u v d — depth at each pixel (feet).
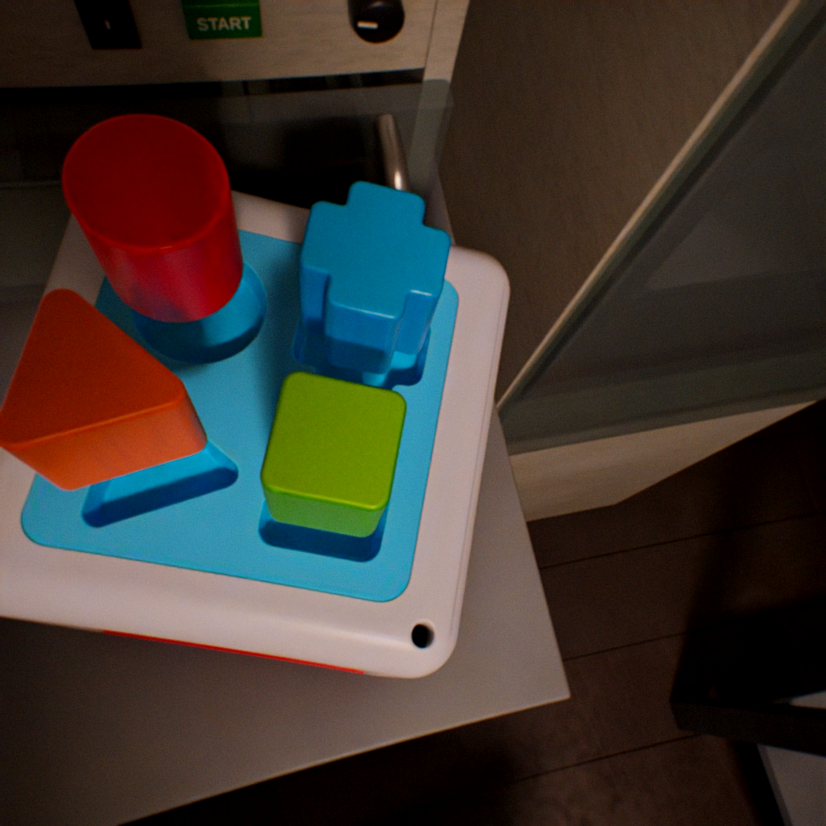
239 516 0.786
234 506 0.788
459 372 0.866
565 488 3.399
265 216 0.886
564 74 1.229
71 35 0.884
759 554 4.407
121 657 1.190
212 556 0.771
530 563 1.319
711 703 3.740
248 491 0.794
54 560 0.751
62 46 0.895
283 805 3.712
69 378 0.548
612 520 4.339
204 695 1.190
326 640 0.772
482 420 0.868
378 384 0.886
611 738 4.008
